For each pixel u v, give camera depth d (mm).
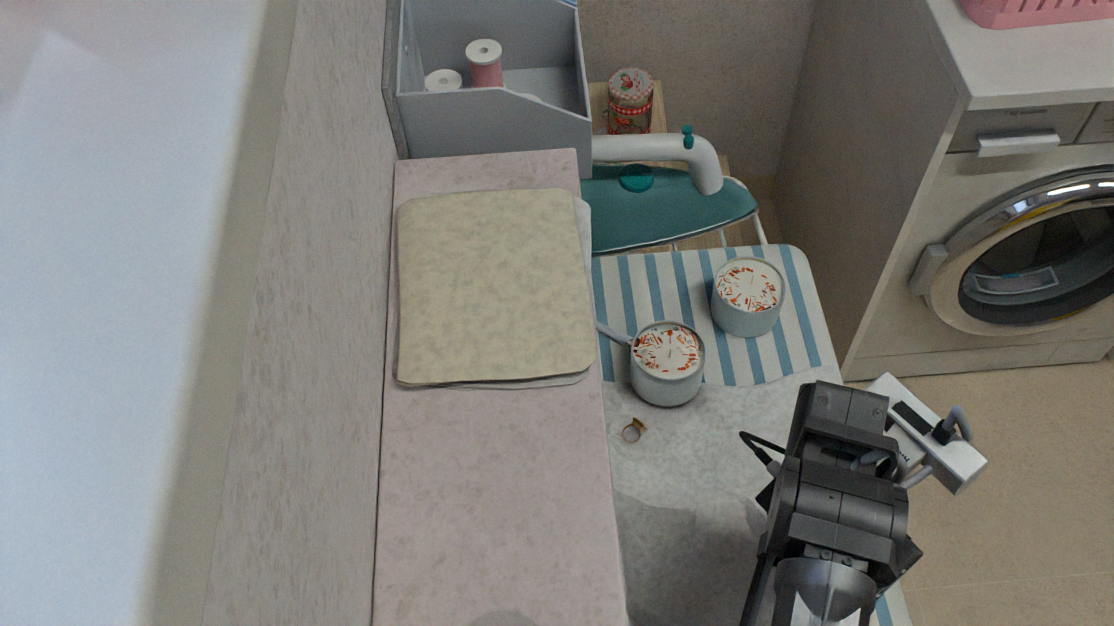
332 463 406
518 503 490
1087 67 1231
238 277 249
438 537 480
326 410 403
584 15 1802
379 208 572
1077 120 1341
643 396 933
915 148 1396
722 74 1959
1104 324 1851
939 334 1828
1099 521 1793
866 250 1644
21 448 201
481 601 460
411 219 595
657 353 923
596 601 459
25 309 223
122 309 223
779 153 2179
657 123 1802
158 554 189
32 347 217
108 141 256
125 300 224
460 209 599
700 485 889
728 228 1937
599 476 499
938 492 1833
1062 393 1959
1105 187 1426
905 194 1448
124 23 287
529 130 671
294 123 386
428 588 464
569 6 743
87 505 193
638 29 1842
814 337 987
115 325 220
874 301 1648
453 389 531
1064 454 1877
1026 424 1918
